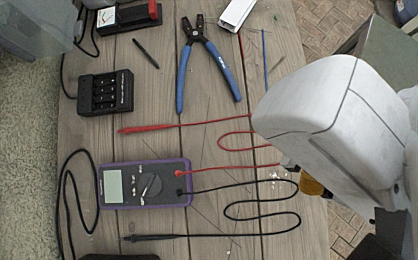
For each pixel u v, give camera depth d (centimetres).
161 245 36.8
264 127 12.8
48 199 36.5
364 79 9.2
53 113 40.8
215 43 42.5
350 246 119.6
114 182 34.6
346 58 9.8
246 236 37.0
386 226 9.5
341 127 8.3
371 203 13.2
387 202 10.0
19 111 31.5
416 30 111.8
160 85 41.2
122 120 40.2
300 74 11.6
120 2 43.2
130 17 42.8
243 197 38.0
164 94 40.9
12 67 29.7
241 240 36.9
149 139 39.7
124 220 37.5
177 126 40.0
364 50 46.5
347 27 142.4
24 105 32.7
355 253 9.4
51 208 36.9
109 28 40.6
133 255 35.0
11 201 27.7
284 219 37.3
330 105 8.7
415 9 113.5
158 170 34.9
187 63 41.8
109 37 43.0
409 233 8.6
